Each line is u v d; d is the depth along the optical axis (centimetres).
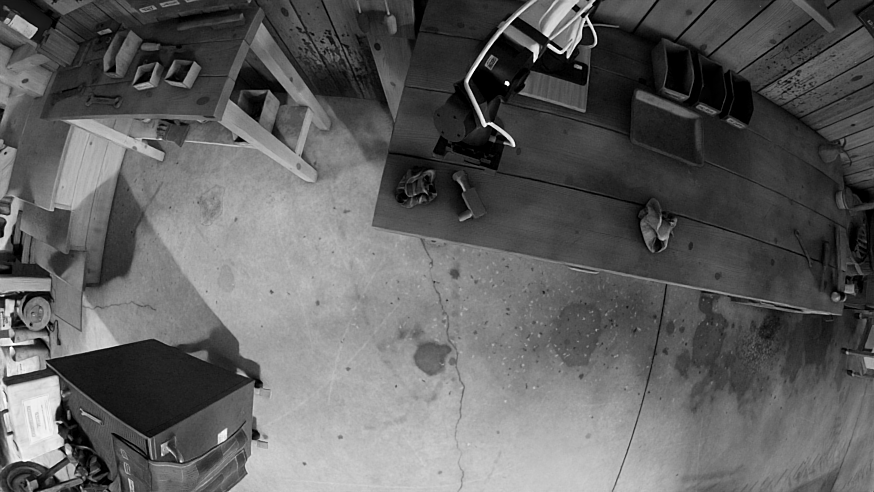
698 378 156.1
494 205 77.6
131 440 72.1
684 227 77.1
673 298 160.3
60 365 76.3
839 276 73.1
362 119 168.7
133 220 164.9
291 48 124.8
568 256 76.6
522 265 162.2
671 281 76.0
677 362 157.2
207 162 167.5
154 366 116.6
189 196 165.8
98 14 81.5
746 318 158.7
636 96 79.2
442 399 156.8
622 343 158.6
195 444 94.9
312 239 163.5
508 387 157.2
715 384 155.5
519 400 156.6
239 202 165.3
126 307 160.2
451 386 157.4
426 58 80.9
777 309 155.6
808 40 48.9
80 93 77.2
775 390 153.8
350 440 154.8
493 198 77.8
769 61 65.8
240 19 75.7
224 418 116.6
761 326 158.1
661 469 151.4
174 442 82.2
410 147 78.8
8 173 112.7
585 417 155.4
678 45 74.3
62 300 159.7
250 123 98.4
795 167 78.9
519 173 78.2
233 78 79.6
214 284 161.6
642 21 76.2
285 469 152.9
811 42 48.7
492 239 77.0
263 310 160.5
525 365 158.1
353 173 166.2
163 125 137.0
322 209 164.8
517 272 161.9
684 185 78.1
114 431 72.0
